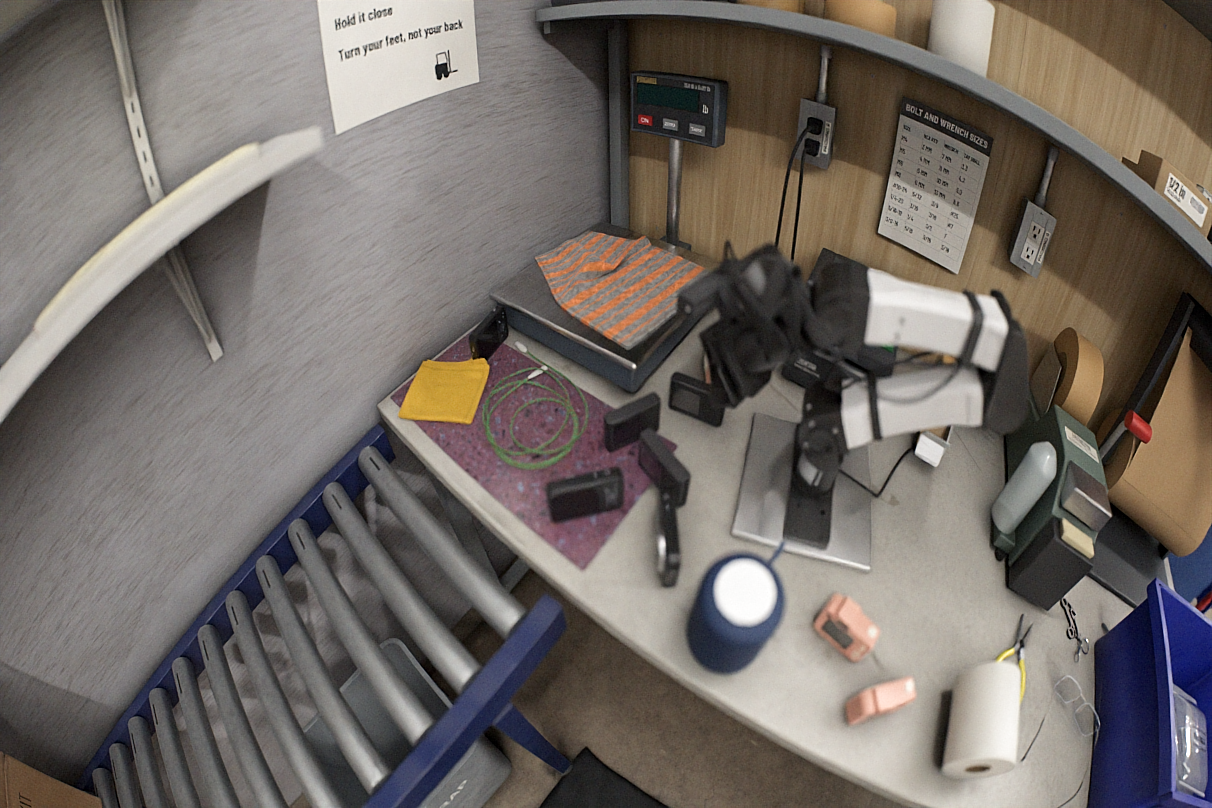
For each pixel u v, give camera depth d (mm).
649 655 479
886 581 503
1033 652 369
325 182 516
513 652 489
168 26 192
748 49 731
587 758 1043
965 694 322
